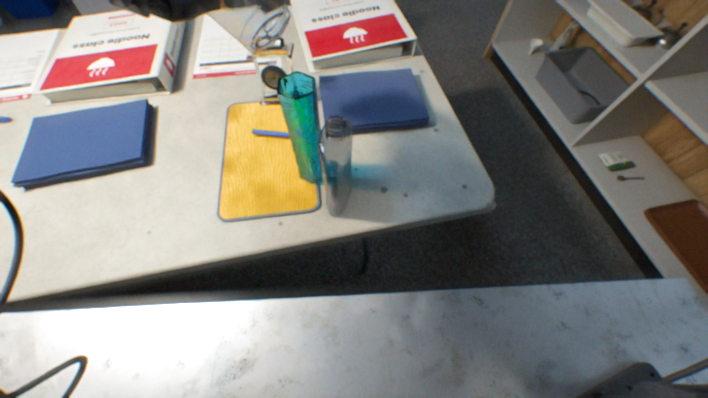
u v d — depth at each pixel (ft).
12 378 1.216
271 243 1.551
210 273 3.885
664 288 1.421
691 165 4.075
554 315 1.356
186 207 1.653
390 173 1.780
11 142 1.876
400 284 3.833
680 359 1.270
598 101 4.968
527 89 5.170
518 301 1.385
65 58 2.117
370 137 1.921
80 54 2.131
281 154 1.827
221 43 2.408
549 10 5.438
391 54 2.296
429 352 1.276
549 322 1.340
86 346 1.277
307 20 2.386
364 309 1.362
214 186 1.724
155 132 1.928
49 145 1.766
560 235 4.196
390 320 1.339
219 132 1.932
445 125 1.980
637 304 1.383
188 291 3.767
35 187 1.711
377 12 2.385
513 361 1.261
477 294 1.400
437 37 6.552
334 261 3.979
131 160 1.736
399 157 1.841
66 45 2.198
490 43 5.862
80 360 0.811
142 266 1.484
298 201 1.662
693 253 3.619
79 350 1.269
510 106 5.486
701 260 3.575
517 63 5.502
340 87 2.040
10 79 2.169
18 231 0.864
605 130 4.266
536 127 5.228
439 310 1.362
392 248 4.078
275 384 1.213
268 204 1.651
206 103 2.065
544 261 4.003
